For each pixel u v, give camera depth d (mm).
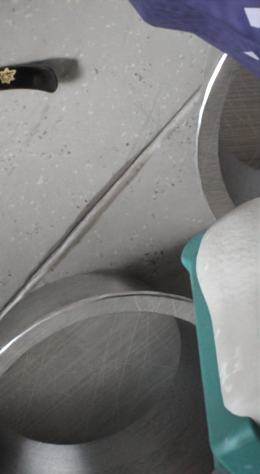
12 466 574
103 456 604
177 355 599
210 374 90
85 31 506
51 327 507
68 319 508
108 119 528
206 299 97
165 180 551
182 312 523
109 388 597
